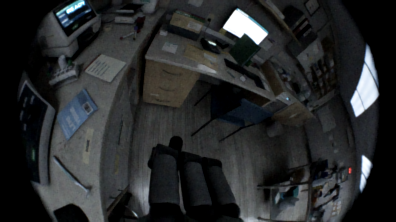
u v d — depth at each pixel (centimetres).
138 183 84.1
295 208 147.1
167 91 106.0
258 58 137.4
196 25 84.9
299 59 100.7
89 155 17.6
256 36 100.2
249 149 163.2
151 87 98.5
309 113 193.7
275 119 202.3
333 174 61.3
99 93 25.3
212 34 108.8
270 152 184.3
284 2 56.6
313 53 84.4
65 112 16.4
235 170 135.6
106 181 26.0
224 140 150.4
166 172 6.3
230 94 121.8
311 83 152.5
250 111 77.1
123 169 56.0
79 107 19.6
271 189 114.4
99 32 33.5
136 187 81.2
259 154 168.4
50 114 11.2
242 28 93.5
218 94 112.7
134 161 92.6
